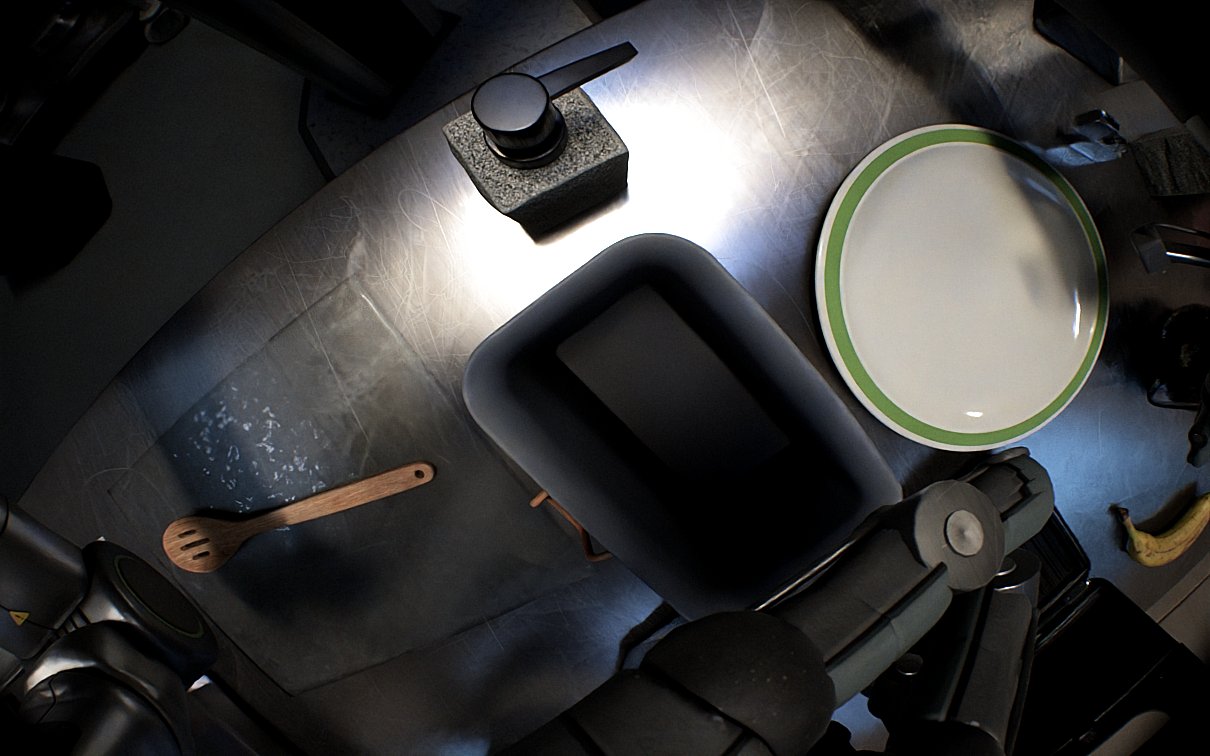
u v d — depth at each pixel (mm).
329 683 497
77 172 1095
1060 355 379
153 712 163
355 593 467
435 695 490
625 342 404
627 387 410
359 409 428
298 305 413
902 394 390
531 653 470
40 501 480
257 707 518
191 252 1257
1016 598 85
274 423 435
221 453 445
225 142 1190
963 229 368
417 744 510
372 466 438
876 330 388
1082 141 327
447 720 497
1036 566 89
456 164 385
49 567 189
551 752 55
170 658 224
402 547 453
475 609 462
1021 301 376
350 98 853
